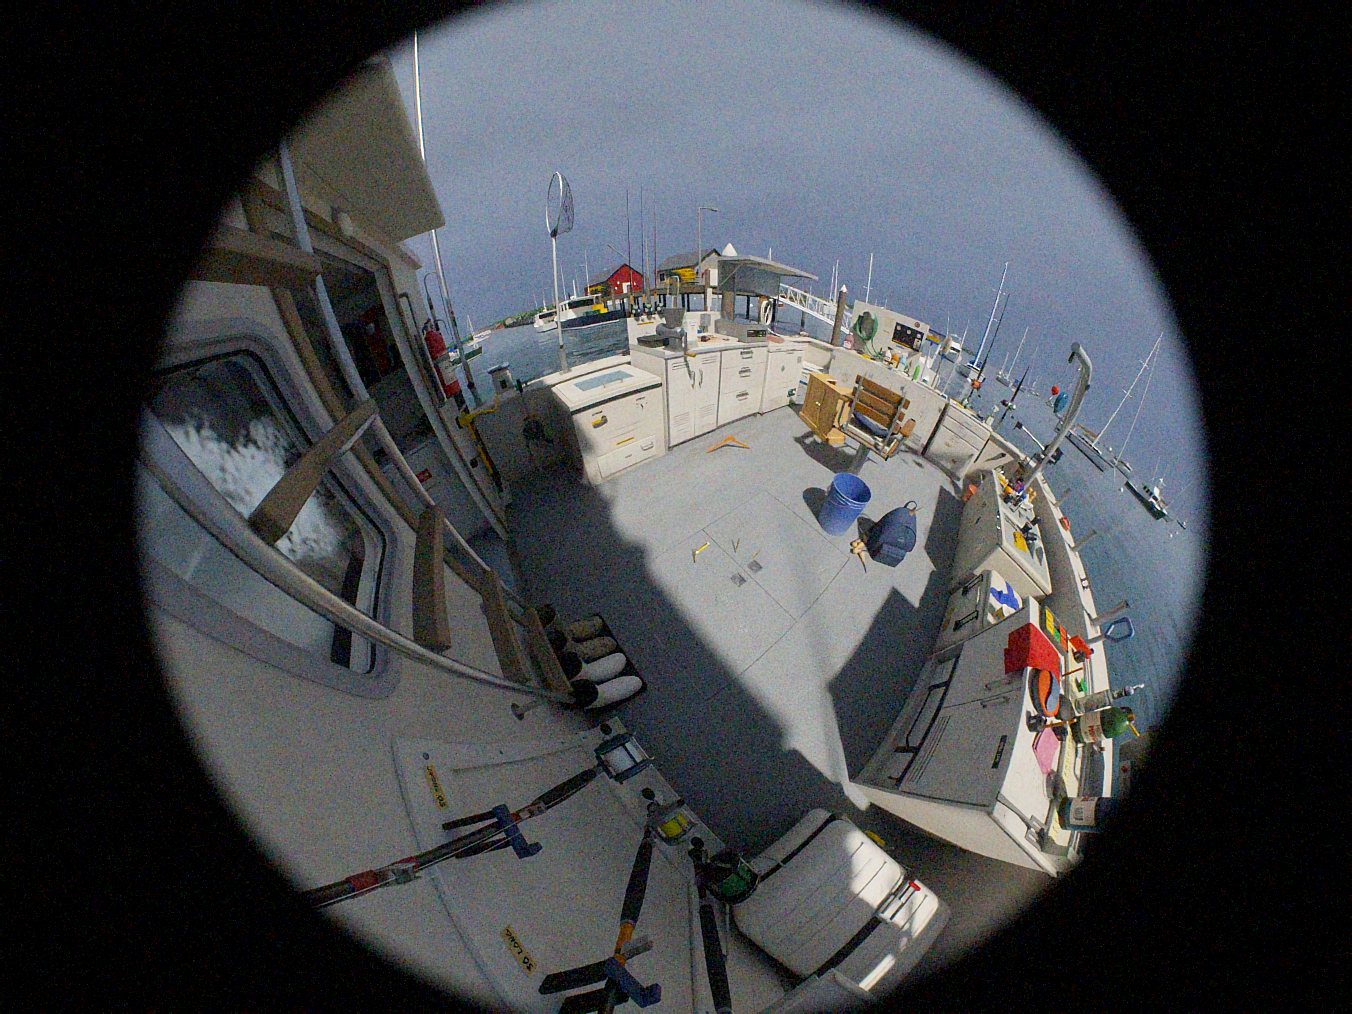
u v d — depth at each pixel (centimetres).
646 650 120.7
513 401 176.2
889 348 233.4
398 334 59.1
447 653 39.3
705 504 190.5
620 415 182.9
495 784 23.2
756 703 98.2
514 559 158.5
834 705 90.3
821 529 170.2
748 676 108.4
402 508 44.5
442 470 126.1
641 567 155.8
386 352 82.7
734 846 46.5
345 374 17.9
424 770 13.1
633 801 56.7
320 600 8.8
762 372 242.4
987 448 172.4
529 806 17.9
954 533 154.6
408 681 23.2
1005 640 40.9
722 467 219.7
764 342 216.8
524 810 15.7
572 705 77.5
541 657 71.5
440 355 86.4
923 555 144.5
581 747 66.8
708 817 58.9
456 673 25.8
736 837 50.0
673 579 149.7
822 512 168.5
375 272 34.1
